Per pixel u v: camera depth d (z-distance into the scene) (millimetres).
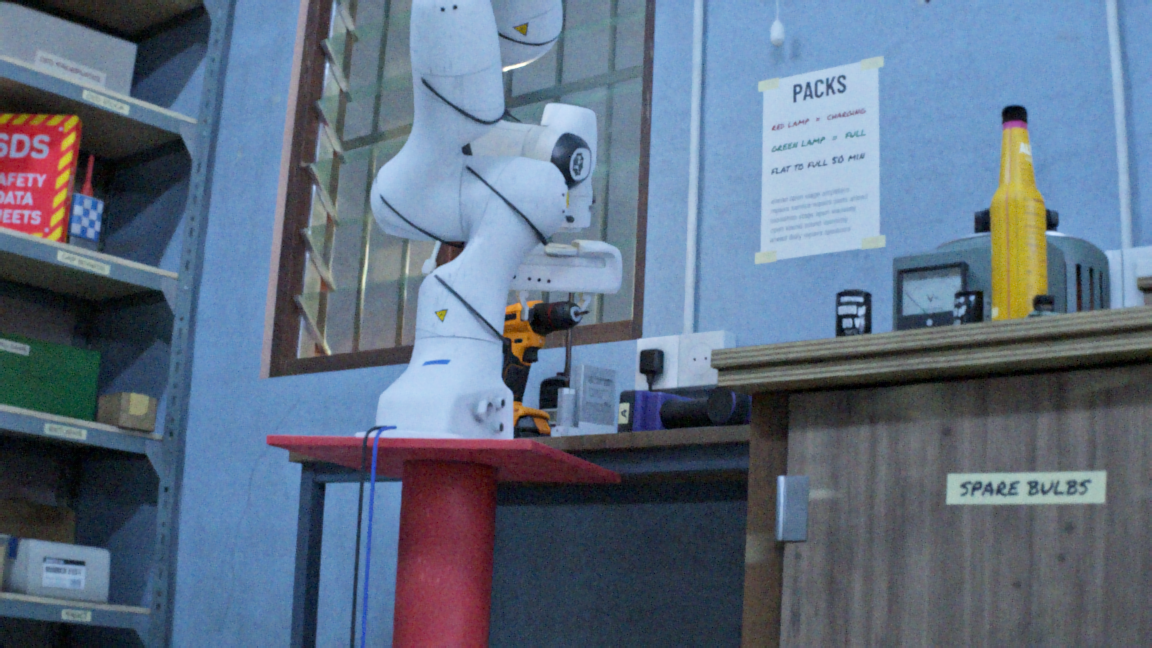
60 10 3610
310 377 3069
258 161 3339
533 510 2603
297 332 3219
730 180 2461
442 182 1846
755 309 2380
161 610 3202
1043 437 1263
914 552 1324
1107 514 1208
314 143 3306
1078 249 1548
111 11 3627
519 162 1866
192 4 3582
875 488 1364
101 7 3600
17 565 3042
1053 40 2113
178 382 3308
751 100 2463
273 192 3277
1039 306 1281
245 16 3502
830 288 2295
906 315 1558
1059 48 2104
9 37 3308
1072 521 1229
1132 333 1192
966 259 1537
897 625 1320
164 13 3640
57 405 3363
